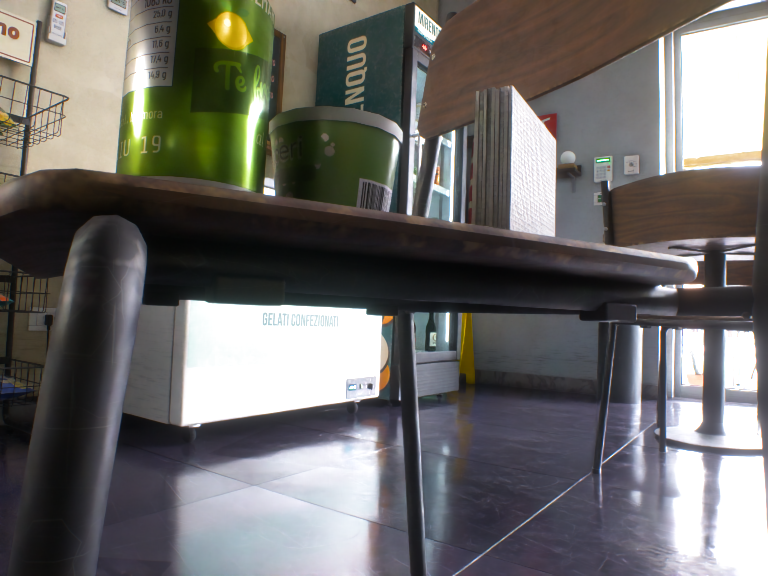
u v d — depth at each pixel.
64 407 0.136
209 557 0.907
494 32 0.641
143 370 1.724
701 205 1.375
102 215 0.175
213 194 0.186
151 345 1.707
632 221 1.526
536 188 0.350
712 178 1.350
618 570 0.913
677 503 1.280
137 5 0.235
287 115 0.285
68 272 0.147
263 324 1.863
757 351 0.323
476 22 0.673
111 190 0.171
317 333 2.083
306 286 0.243
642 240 1.504
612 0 0.488
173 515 1.089
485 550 0.986
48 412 0.136
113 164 2.140
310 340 2.052
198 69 0.227
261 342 1.855
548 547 1.007
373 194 0.290
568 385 3.467
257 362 1.841
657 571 0.910
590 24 0.511
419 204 0.707
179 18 0.227
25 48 1.822
